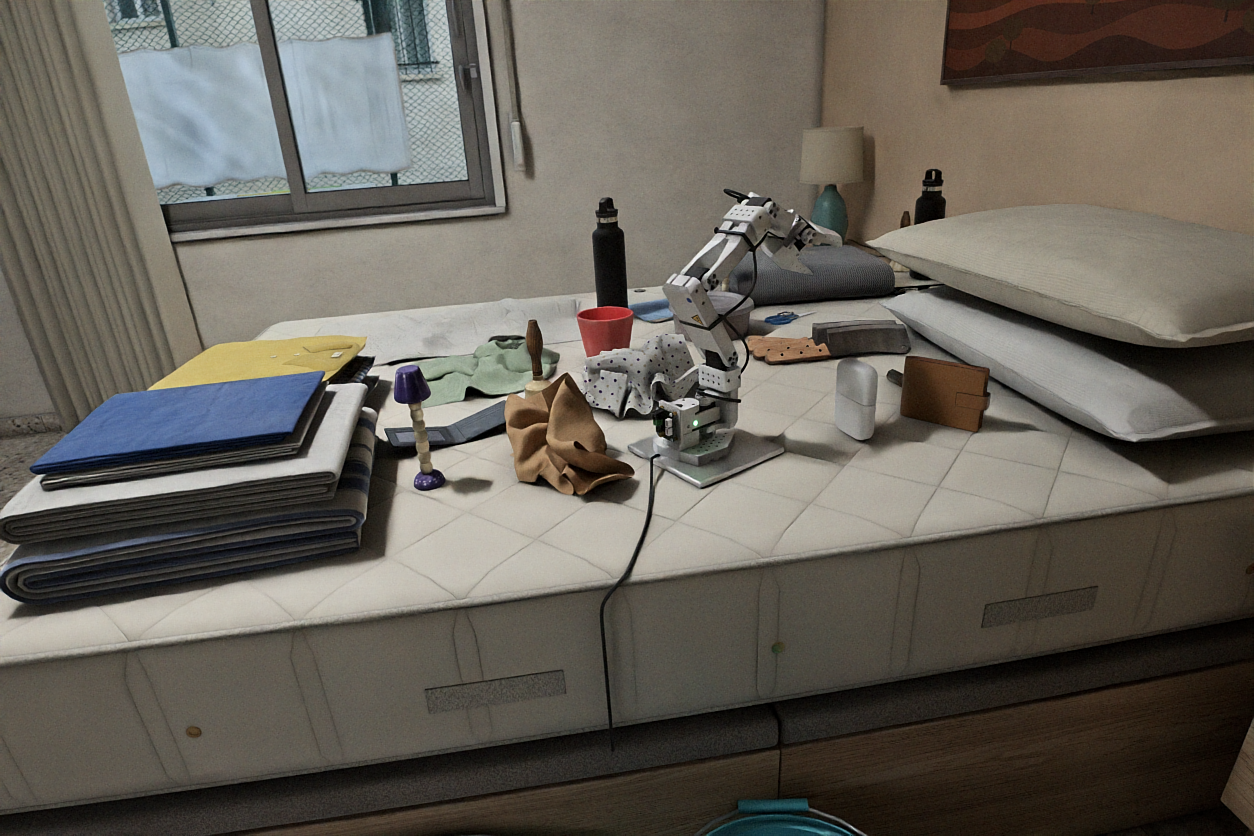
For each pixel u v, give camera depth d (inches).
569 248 112.46
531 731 32.04
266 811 30.80
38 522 28.86
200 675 28.26
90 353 102.29
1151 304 32.29
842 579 31.09
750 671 32.31
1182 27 48.13
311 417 34.24
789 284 66.08
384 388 52.45
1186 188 50.60
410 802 31.77
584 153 107.44
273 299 108.85
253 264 106.53
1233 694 37.52
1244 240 36.34
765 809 32.22
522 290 113.88
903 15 84.21
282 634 28.42
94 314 100.55
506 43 99.09
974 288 44.34
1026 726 35.87
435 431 43.74
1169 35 49.20
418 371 35.34
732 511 33.63
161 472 30.60
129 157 94.64
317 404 35.91
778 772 34.45
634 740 32.72
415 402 35.31
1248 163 45.85
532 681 30.66
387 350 58.66
